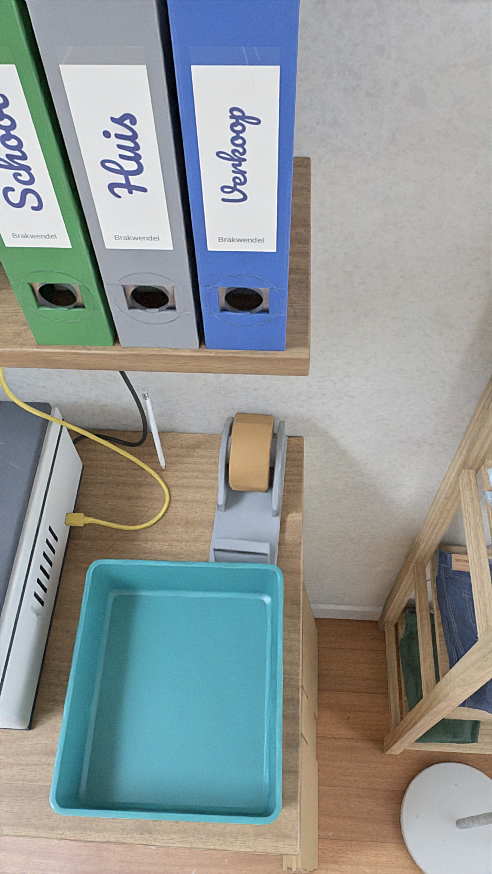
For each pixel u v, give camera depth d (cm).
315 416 92.6
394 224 64.4
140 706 77.6
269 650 80.3
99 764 74.5
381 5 48.2
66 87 31.9
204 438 96.8
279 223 37.9
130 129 33.5
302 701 122.3
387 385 85.7
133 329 46.3
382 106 54.5
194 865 137.5
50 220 38.7
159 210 37.6
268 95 31.6
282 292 42.5
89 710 76.9
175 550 87.9
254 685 78.4
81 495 92.6
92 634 78.5
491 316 74.1
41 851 139.5
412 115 55.0
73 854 139.1
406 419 91.9
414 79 52.5
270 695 77.4
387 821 140.6
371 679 155.5
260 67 30.5
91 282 42.7
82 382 89.0
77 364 49.2
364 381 85.3
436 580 119.8
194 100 32.0
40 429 78.6
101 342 47.7
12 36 30.0
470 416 90.4
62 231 39.3
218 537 87.2
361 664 157.3
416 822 138.4
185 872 136.9
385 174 59.8
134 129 33.5
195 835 71.1
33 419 79.3
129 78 31.3
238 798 72.4
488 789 141.2
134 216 38.1
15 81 31.8
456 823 137.0
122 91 31.9
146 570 80.3
